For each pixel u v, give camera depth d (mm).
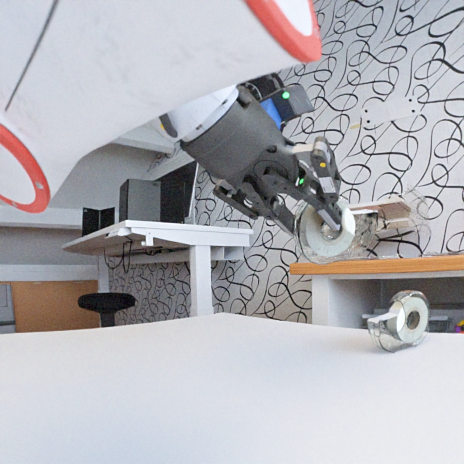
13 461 138
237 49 59
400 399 208
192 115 199
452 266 437
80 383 262
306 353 386
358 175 1057
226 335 515
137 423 196
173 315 1971
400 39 868
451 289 761
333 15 1071
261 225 1413
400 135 921
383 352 349
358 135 1048
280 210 330
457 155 767
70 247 1793
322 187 255
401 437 153
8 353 317
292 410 223
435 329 688
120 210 1192
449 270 442
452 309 653
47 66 64
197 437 183
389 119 943
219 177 251
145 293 2278
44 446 148
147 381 292
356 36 1001
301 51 61
